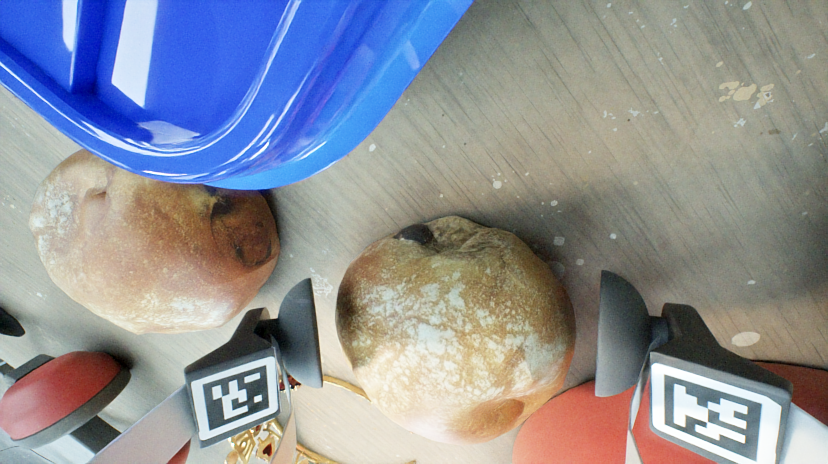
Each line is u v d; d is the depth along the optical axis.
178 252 0.121
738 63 0.090
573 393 0.160
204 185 0.125
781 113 0.093
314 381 0.101
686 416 0.066
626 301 0.087
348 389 0.209
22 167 0.190
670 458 0.114
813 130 0.093
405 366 0.102
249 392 0.080
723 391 0.060
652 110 0.101
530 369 0.097
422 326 0.099
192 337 0.235
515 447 0.191
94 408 0.236
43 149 0.178
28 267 0.246
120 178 0.117
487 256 0.107
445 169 0.126
